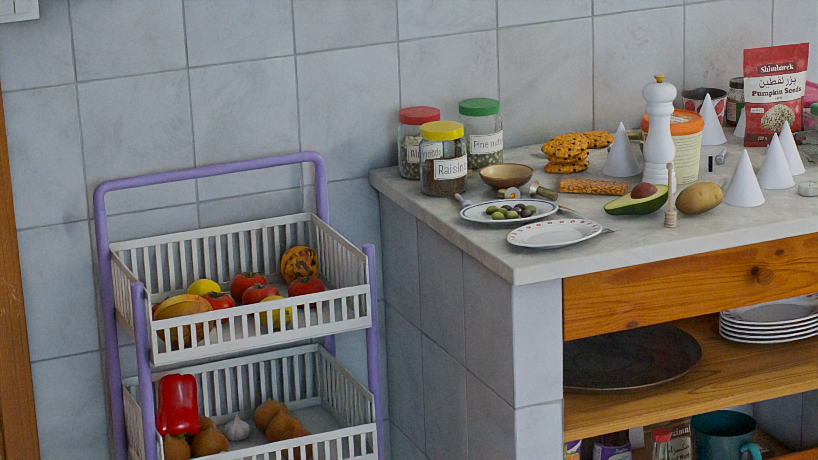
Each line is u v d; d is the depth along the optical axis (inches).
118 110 136.46
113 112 136.36
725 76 154.75
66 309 139.07
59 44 133.57
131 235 139.40
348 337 148.35
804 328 143.05
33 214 136.21
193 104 138.44
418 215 136.73
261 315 133.76
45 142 135.10
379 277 147.94
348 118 143.33
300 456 137.00
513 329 126.37
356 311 133.67
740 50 154.61
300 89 141.24
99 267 136.46
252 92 139.89
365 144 144.43
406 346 145.42
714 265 131.05
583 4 148.11
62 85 134.49
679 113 139.85
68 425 141.60
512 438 129.24
